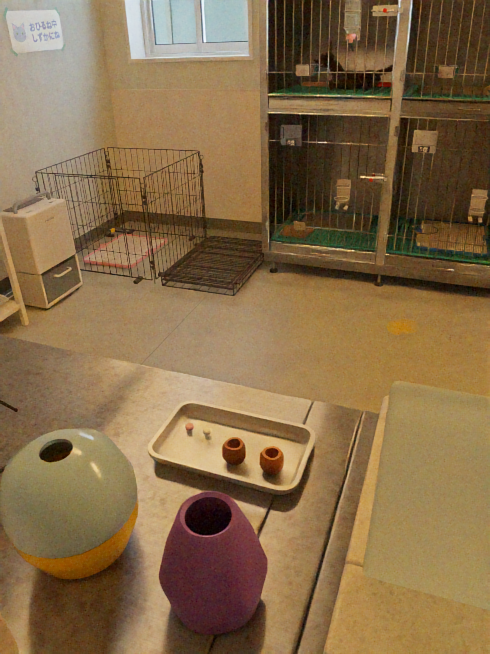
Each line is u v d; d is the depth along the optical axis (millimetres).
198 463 435
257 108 3026
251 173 3242
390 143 2273
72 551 306
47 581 341
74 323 2417
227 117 3118
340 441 455
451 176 2802
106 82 3251
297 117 2938
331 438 459
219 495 301
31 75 2647
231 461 424
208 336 2279
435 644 232
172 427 470
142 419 489
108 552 325
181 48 3211
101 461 323
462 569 225
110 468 324
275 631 308
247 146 3164
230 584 282
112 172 3482
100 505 311
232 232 3463
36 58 2657
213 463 435
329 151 2977
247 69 2934
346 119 2855
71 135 3028
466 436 171
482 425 166
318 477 419
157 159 3430
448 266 2456
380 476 203
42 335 2327
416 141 2214
